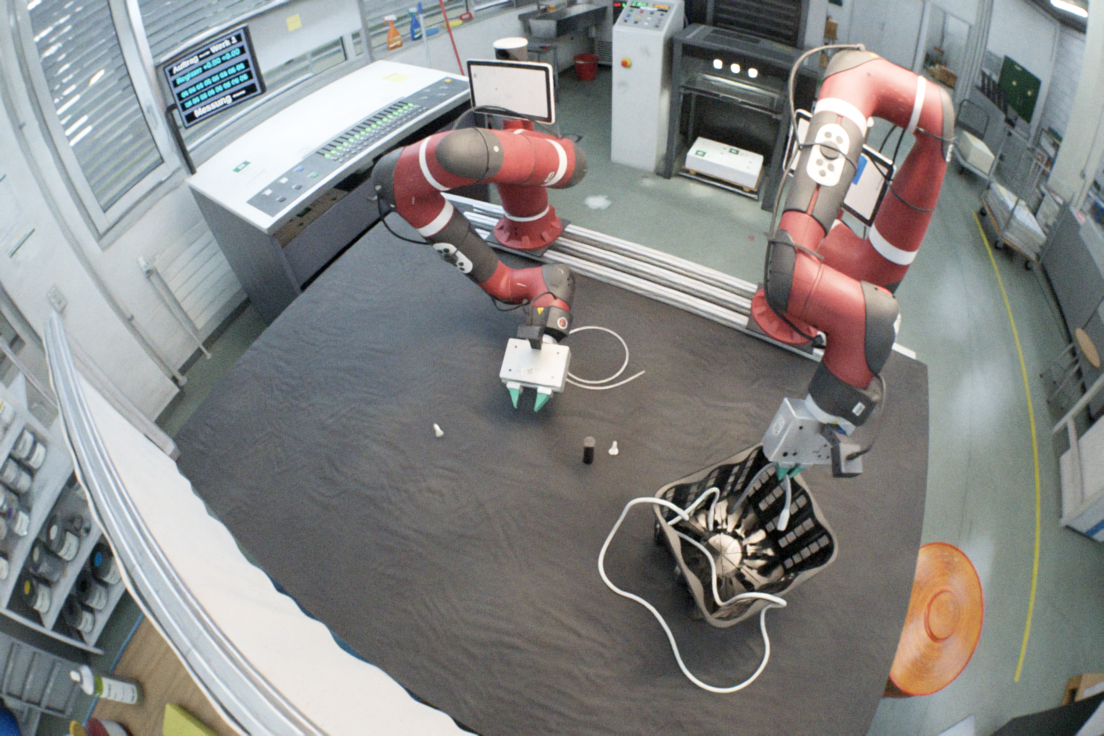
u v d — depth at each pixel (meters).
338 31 1.827
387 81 1.969
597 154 3.268
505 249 1.418
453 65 3.174
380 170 0.769
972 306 2.134
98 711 0.373
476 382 1.118
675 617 0.743
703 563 0.804
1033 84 3.762
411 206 0.826
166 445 0.982
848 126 0.496
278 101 2.208
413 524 0.897
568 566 0.829
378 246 1.494
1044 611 0.831
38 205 0.934
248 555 1.515
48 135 0.965
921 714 0.837
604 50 4.554
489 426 1.040
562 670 0.696
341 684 0.487
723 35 2.247
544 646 0.728
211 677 0.230
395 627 0.754
